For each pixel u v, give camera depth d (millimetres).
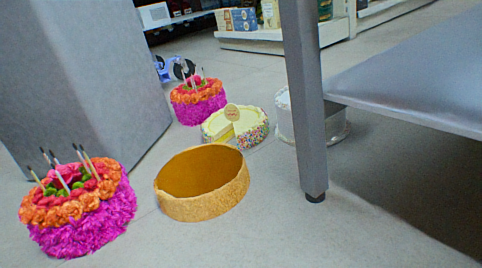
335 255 445
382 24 1821
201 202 550
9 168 972
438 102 360
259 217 548
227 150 690
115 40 757
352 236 469
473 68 430
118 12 778
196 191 570
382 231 467
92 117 671
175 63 1480
